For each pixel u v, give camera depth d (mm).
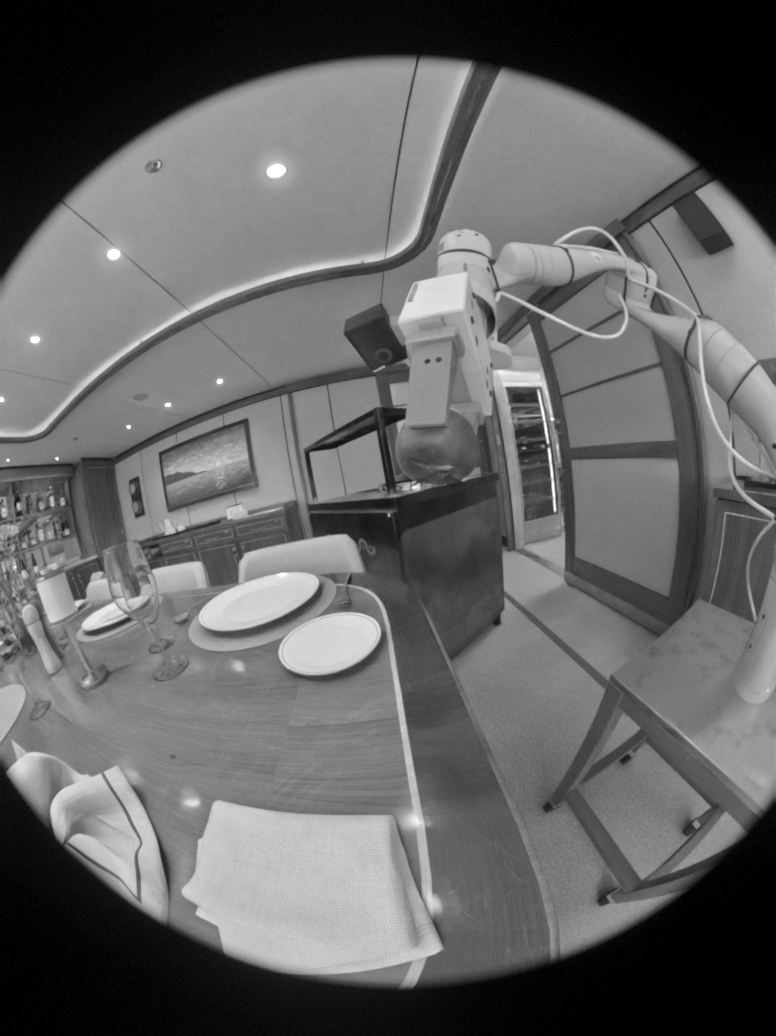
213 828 69
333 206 497
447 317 135
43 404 490
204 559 2087
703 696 136
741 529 308
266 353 1610
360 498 1090
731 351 88
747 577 148
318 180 343
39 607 188
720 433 138
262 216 441
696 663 191
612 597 1230
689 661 204
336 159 258
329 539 883
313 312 1275
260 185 283
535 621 1395
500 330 1724
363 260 891
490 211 553
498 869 54
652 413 775
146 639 382
